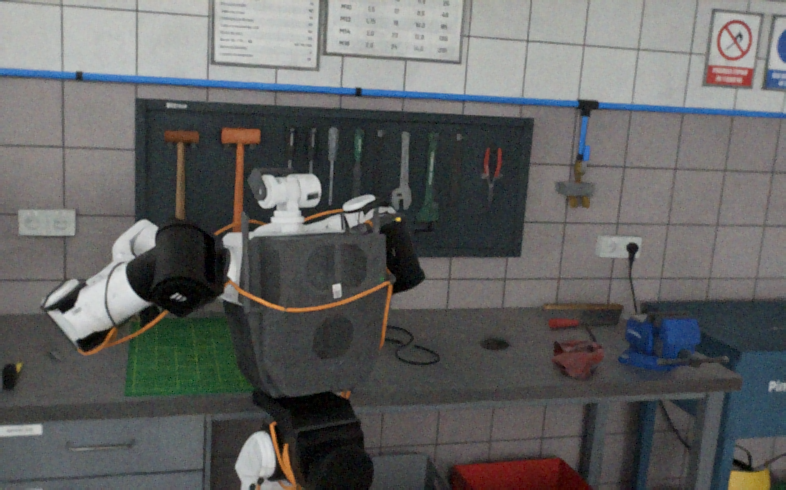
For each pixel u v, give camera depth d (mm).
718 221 3059
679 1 2840
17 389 1940
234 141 2501
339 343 1523
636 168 2929
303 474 1503
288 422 1541
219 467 2768
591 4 2762
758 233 3114
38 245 2480
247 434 2769
